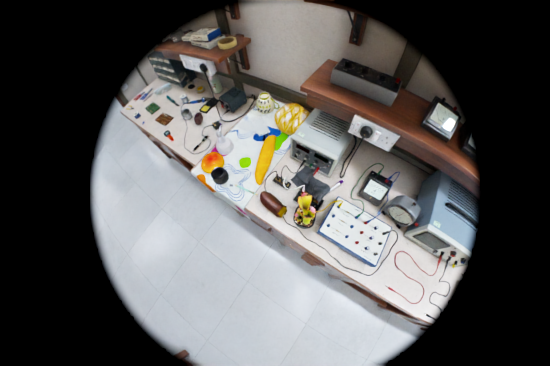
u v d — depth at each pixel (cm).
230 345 124.0
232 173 88.3
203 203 174.0
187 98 121.8
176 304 136.5
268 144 88.2
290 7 60.2
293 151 85.5
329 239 70.3
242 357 120.1
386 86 52.6
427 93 59.1
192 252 154.7
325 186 72.6
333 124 79.1
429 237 61.0
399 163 88.2
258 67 98.7
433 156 56.8
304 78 88.4
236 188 84.8
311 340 124.7
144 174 191.0
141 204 175.5
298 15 62.2
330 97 59.3
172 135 110.3
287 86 99.3
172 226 165.0
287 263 149.2
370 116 55.9
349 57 66.9
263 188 84.6
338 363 116.1
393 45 52.9
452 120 46.7
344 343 122.4
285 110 93.0
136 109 125.4
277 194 83.1
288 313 133.5
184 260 151.8
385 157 89.8
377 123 56.4
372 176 77.4
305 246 73.1
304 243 73.6
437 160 56.8
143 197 178.9
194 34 74.8
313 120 80.4
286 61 85.5
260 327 129.6
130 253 154.3
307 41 70.7
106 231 163.4
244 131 99.4
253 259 151.3
